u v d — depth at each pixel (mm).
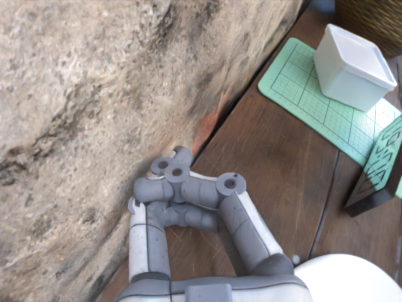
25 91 56
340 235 235
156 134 154
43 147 76
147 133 144
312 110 316
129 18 83
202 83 186
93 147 107
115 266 226
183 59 143
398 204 264
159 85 128
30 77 56
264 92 319
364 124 321
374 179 210
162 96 137
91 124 99
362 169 275
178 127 187
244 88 350
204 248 218
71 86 76
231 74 275
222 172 257
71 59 69
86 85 84
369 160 264
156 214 132
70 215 110
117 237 200
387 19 364
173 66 136
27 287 107
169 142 188
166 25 108
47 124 73
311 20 481
